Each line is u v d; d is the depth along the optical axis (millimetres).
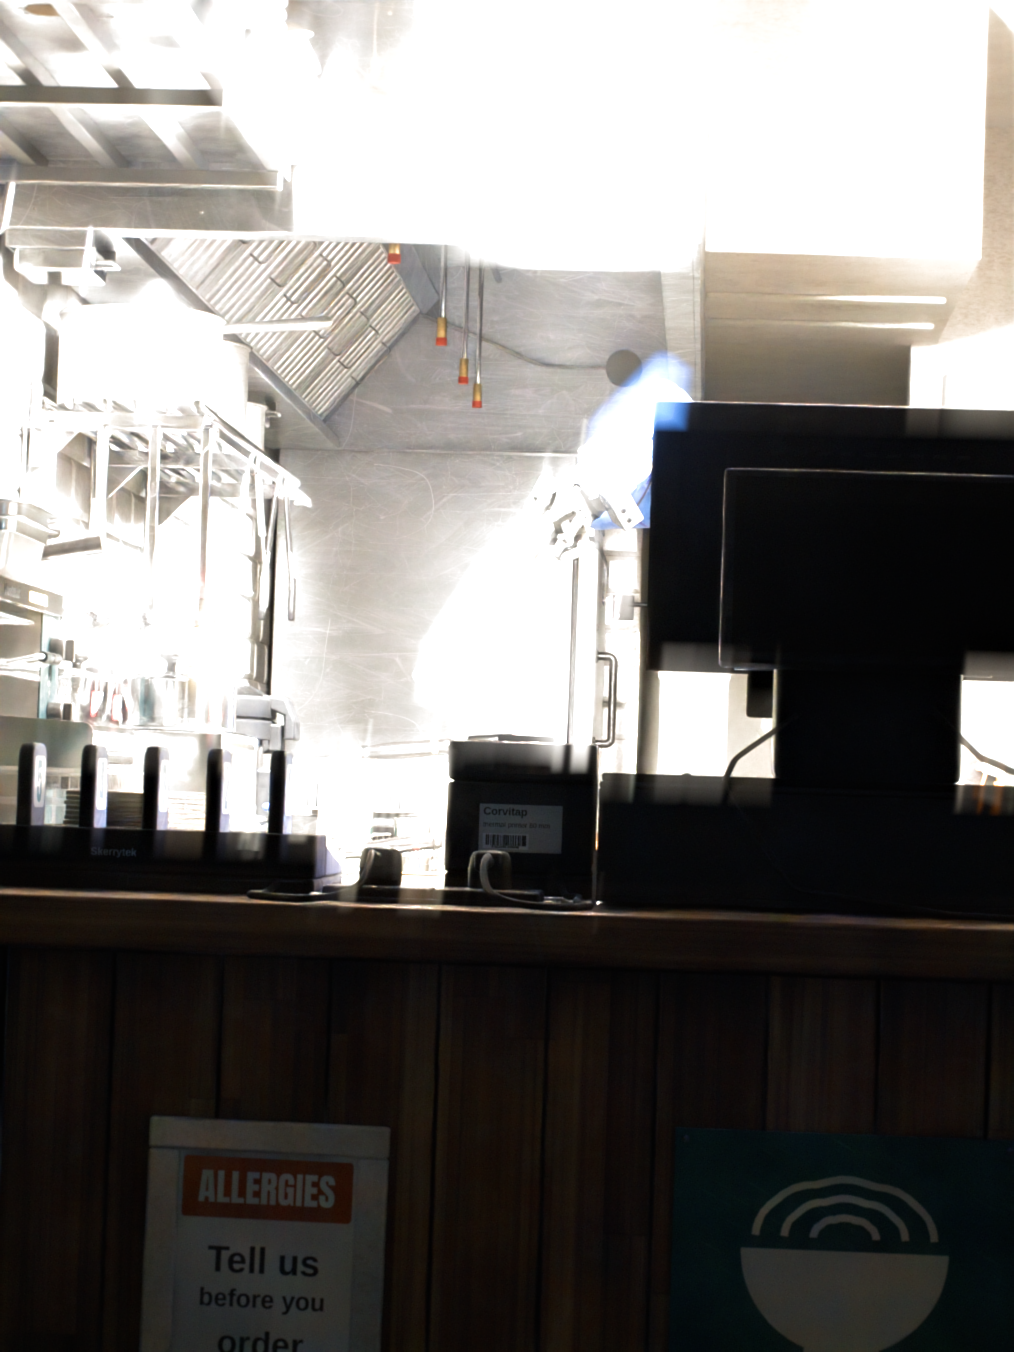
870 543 2726
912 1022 2491
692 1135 2493
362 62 5053
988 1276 2477
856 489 2744
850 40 6628
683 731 10288
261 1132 2503
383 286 7569
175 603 6923
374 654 8231
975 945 2460
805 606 2710
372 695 8227
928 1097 2488
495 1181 2504
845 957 2465
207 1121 2506
